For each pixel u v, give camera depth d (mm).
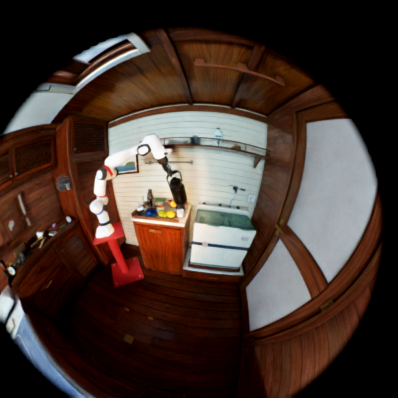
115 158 640
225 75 232
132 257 1728
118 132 960
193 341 761
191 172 1143
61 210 1017
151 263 1372
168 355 624
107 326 776
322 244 267
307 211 397
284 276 537
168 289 1301
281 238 651
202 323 932
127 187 1380
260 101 397
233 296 1187
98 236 995
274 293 586
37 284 391
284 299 456
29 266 342
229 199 1216
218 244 1064
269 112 496
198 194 1265
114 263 1568
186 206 1216
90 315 817
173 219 955
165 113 800
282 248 631
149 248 1219
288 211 583
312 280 280
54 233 747
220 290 1277
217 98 558
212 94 508
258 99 382
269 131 639
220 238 1023
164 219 964
